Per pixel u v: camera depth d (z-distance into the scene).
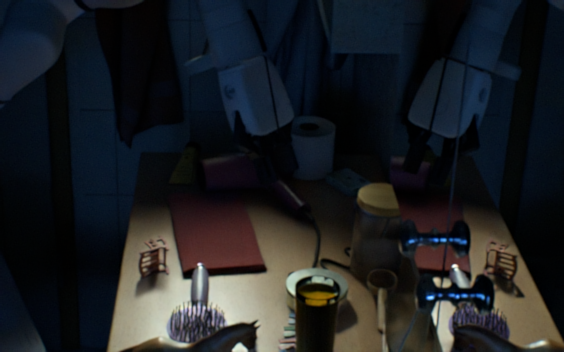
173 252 2.003
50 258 3.077
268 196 2.217
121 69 2.762
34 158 2.945
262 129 1.546
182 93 2.907
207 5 1.538
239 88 1.537
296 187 2.258
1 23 2.782
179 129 2.951
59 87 2.879
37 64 1.664
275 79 1.591
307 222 2.123
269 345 1.749
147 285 1.898
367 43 1.486
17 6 1.659
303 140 2.252
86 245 3.099
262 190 2.241
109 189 3.018
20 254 3.068
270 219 2.129
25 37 1.627
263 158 1.568
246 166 2.192
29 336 1.972
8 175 2.963
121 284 1.898
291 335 1.770
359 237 2.077
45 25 1.641
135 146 2.967
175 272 1.940
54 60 1.670
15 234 3.040
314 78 2.732
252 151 1.554
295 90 2.747
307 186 2.264
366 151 2.624
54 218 3.036
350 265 1.982
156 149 2.973
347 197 2.225
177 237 2.040
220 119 2.944
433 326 1.796
